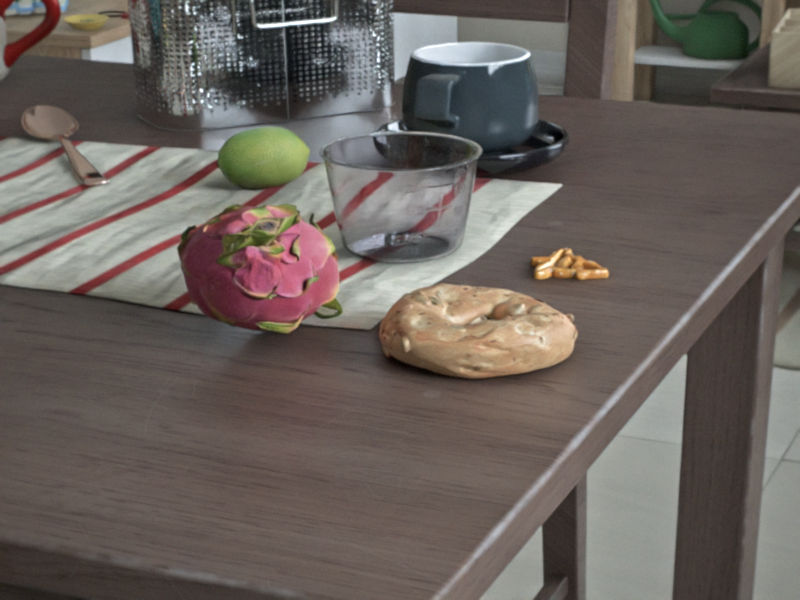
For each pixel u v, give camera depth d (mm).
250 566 677
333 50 1333
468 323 886
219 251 841
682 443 1399
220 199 1144
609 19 1456
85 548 693
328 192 1155
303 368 867
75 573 696
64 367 873
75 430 801
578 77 1478
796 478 2248
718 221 1086
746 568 1445
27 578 708
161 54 1294
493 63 1161
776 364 2599
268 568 675
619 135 1288
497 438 786
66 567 696
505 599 1967
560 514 1631
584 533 1662
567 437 785
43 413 819
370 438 788
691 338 944
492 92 1165
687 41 3991
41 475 756
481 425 799
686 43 3996
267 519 714
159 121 1323
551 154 1184
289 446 781
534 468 756
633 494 2211
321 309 943
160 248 1049
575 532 1637
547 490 751
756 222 1083
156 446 783
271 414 814
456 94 1165
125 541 698
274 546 692
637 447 2344
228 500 731
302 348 893
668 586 1990
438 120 1142
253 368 868
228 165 1142
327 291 885
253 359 880
